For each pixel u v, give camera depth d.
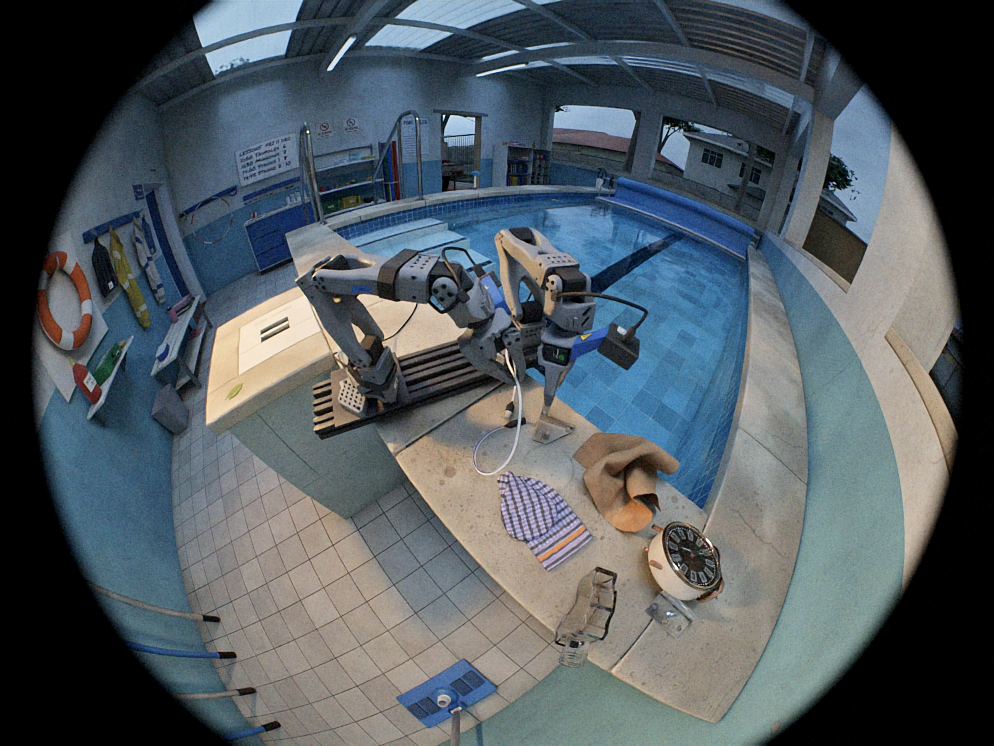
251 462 1.089
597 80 3.240
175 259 1.800
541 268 0.298
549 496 0.350
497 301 0.308
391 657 0.577
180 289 2.049
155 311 1.124
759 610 0.167
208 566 0.584
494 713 0.424
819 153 0.652
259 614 0.537
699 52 0.898
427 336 0.600
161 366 0.989
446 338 0.597
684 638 0.179
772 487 0.324
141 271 0.876
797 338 0.720
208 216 2.021
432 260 0.252
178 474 0.865
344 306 0.285
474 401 0.482
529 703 0.415
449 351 0.522
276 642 0.468
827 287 0.518
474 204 2.198
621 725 0.155
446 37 1.897
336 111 2.451
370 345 0.322
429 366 0.489
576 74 3.051
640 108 3.284
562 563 0.285
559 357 0.326
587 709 0.265
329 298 0.262
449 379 0.474
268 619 0.538
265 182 2.443
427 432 0.430
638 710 0.177
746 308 1.124
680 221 2.928
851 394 0.265
